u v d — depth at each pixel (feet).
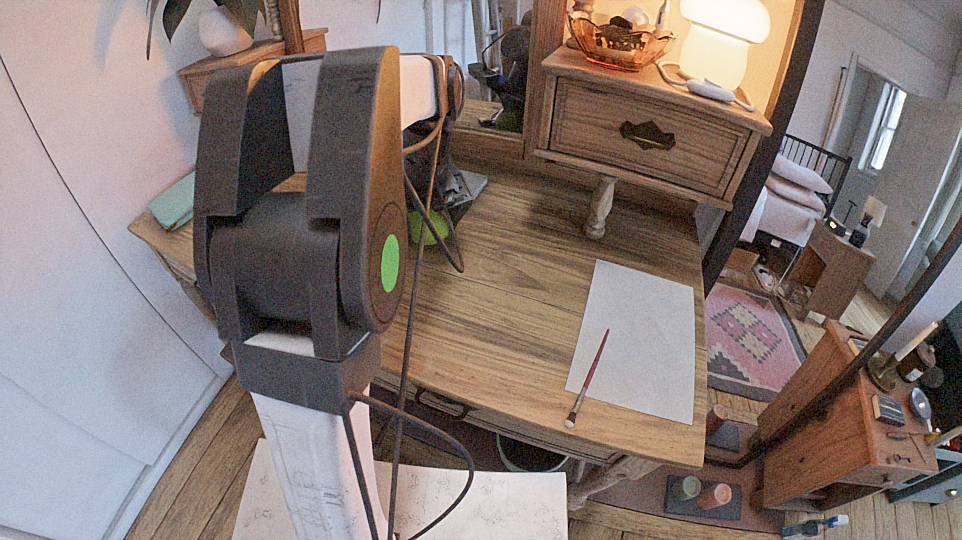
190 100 2.345
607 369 1.382
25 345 1.303
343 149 0.394
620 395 1.300
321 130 0.392
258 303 0.451
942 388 1.982
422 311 1.573
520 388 1.330
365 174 0.397
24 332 1.295
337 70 0.380
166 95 2.095
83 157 1.563
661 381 1.336
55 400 1.556
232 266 0.425
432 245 1.869
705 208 2.162
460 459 3.282
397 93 0.458
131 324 2.339
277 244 0.420
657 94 1.174
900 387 1.672
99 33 1.300
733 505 2.737
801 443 2.311
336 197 0.403
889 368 1.683
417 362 1.397
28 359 1.326
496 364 1.401
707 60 1.177
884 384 1.712
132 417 2.382
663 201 2.097
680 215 2.109
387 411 0.518
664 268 1.793
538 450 3.319
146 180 2.191
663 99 1.179
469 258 1.808
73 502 1.625
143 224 2.026
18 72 0.854
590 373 1.345
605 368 1.385
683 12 1.143
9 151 0.985
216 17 1.666
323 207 0.405
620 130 1.368
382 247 0.475
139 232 1.959
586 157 1.523
